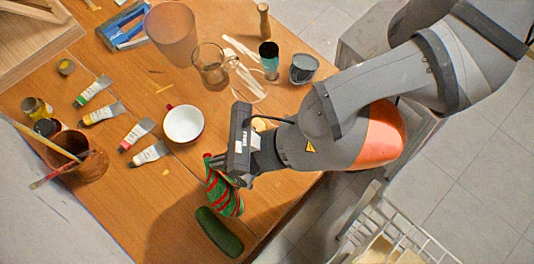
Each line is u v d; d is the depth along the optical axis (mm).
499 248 1845
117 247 1041
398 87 648
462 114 2076
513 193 1936
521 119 2072
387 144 690
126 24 1298
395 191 1929
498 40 618
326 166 729
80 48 1266
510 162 1990
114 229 1075
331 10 2287
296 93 1224
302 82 1237
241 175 751
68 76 1231
